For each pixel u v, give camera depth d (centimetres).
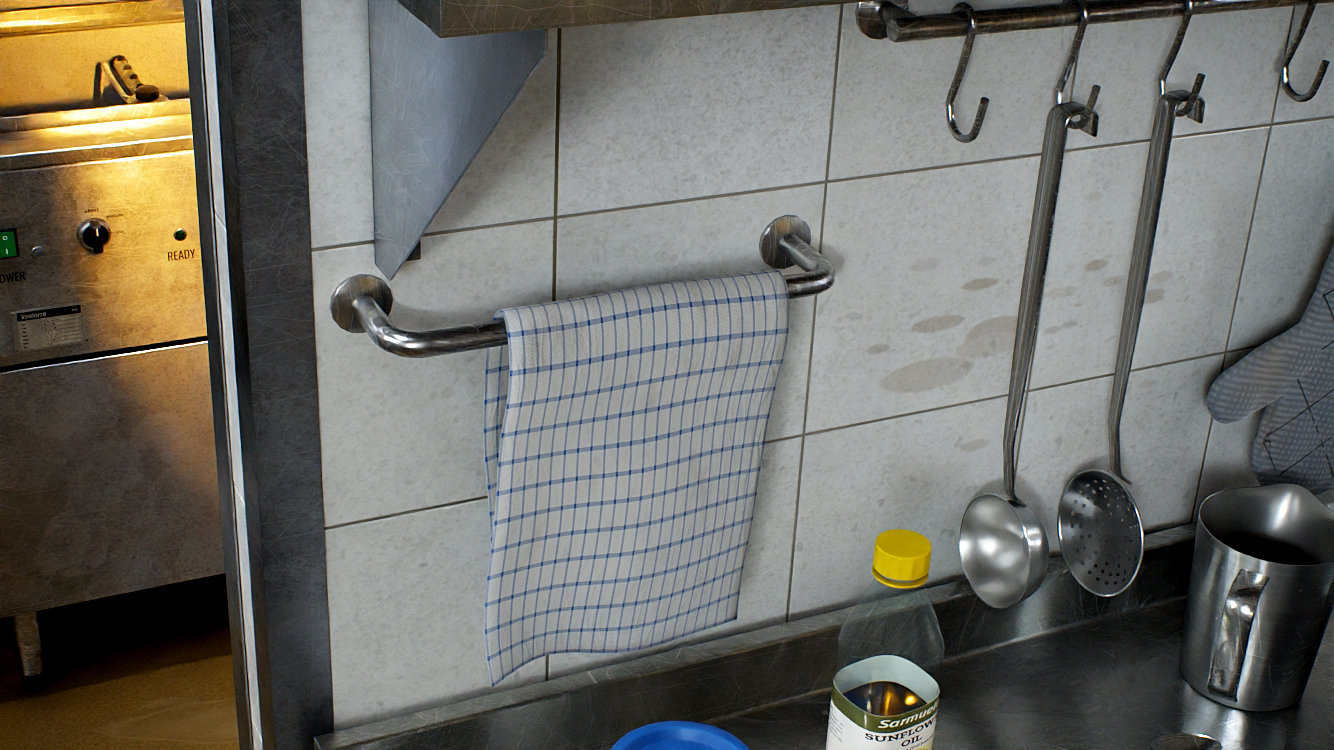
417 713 127.1
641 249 121.6
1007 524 144.0
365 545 121.9
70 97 299.5
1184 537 153.6
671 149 119.3
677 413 117.1
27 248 243.6
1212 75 137.6
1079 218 137.8
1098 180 137.0
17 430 254.1
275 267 110.2
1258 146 143.0
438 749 127.1
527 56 84.2
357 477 119.4
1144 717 140.8
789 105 121.9
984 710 140.6
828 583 142.6
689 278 124.3
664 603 123.0
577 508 116.8
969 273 135.3
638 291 114.1
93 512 264.7
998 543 144.8
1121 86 134.1
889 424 138.3
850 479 138.9
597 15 79.3
